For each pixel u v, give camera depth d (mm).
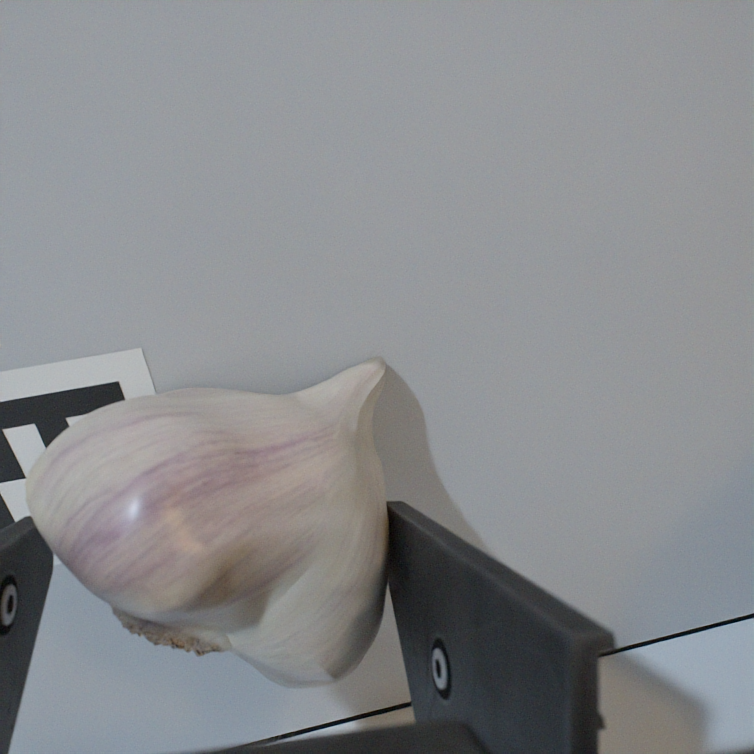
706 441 171
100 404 129
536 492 167
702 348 155
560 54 115
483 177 123
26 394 124
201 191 113
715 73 122
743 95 126
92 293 118
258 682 180
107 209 111
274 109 109
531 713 62
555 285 138
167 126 107
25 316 117
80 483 91
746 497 186
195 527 88
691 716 188
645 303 145
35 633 100
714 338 154
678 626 211
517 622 65
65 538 90
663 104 123
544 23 112
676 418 165
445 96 114
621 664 206
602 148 125
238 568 91
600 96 120
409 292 131
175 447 92
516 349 144
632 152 127
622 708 192
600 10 113
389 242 125
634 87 120
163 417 98
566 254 135
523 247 132
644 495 176
